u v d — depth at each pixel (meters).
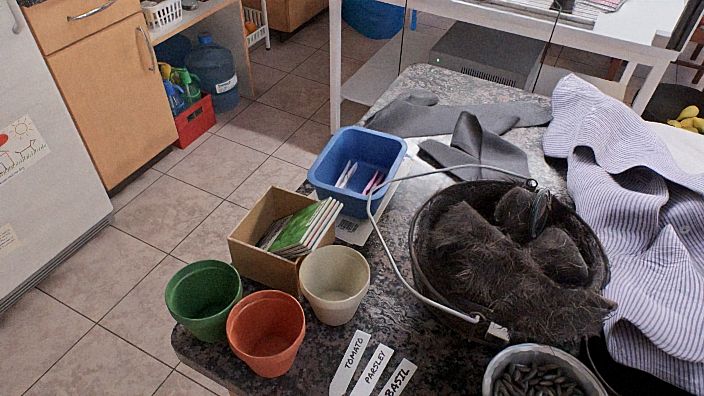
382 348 0.546
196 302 0.562
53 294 1.632
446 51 2.071
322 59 2.835
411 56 2.419
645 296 0.476
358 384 0.515
